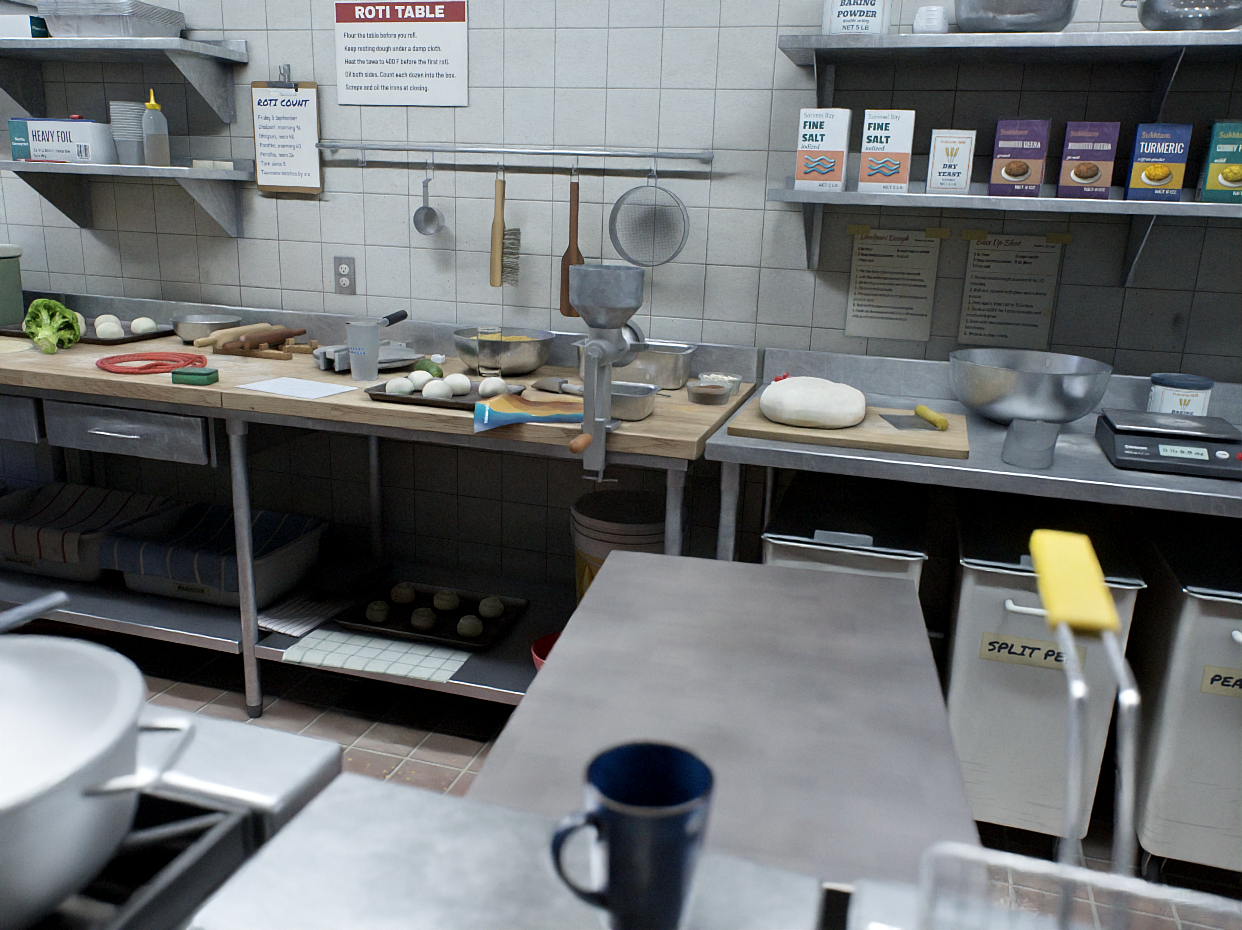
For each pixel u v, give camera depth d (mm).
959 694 2141
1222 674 1973
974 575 2065
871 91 2569
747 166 2700
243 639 2653
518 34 2793
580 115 2797
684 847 651
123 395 2535
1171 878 2207
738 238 2753
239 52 3001
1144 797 2138
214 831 772
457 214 2971
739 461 2113
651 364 2657
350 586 2971
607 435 2184
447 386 2393
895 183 2433
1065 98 2449
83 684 719
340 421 2374
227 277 3250
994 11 2211
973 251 2583
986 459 2060
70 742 655
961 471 1987
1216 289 2454
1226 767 2018
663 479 2984
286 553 2916
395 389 2400
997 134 2339
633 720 1084
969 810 946
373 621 2795
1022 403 2269
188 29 3079
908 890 742
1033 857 2257
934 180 2427
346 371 2759
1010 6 2191
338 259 3114
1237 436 2006
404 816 803
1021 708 2108
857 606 1412
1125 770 501
